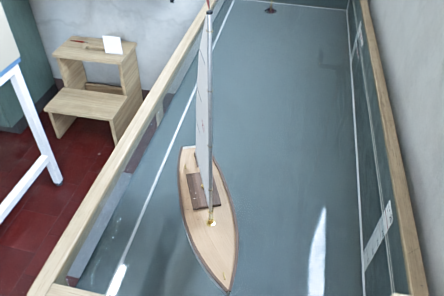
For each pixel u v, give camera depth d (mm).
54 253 578
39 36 2186
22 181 1603
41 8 2075
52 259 571
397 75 978
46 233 1664
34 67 2187
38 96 2267
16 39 2000
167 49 2089
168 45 2070
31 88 2190
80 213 636
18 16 1986
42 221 1711
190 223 697
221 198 744
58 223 1705
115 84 2335
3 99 1977
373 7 1403
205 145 620
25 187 1598
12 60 1376
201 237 672
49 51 2267
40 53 2221
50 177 1913
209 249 652
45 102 2346
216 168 806
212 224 692
